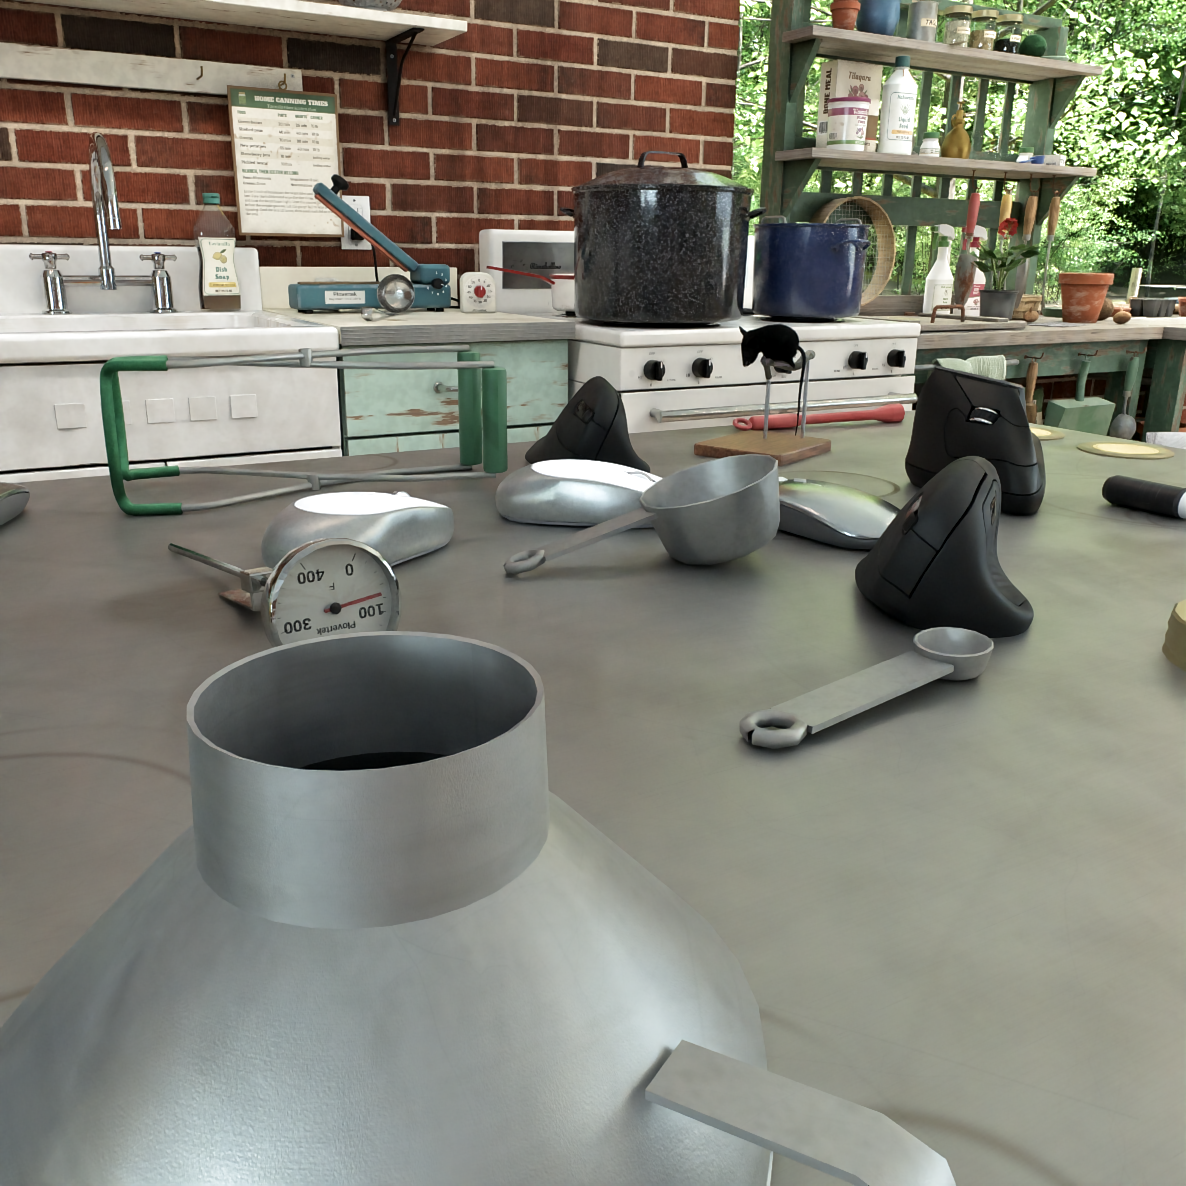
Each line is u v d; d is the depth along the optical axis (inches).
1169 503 24.25
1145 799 11.73
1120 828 11.12
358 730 7.80
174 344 67.93
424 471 28.20
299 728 7.56
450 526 21.22
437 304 91.25
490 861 6.10
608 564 20.27
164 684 14.45
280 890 5.81
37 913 9.47
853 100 106.13
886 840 10.84
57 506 24.19
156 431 69.33
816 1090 5.90
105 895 9.75
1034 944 9.23
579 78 101.15
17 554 20.41
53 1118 5.81
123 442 26.03
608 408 26.31
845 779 12.09
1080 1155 7.07
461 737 7.77
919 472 26.74
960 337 104.86
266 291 91.73
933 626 16.75
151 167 85.83
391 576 14.90
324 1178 5.26
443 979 5.76
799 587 19.03
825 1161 5.43
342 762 8.01
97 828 10.87
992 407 25.05
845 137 107.47
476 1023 5.71
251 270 90.23
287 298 92.74
